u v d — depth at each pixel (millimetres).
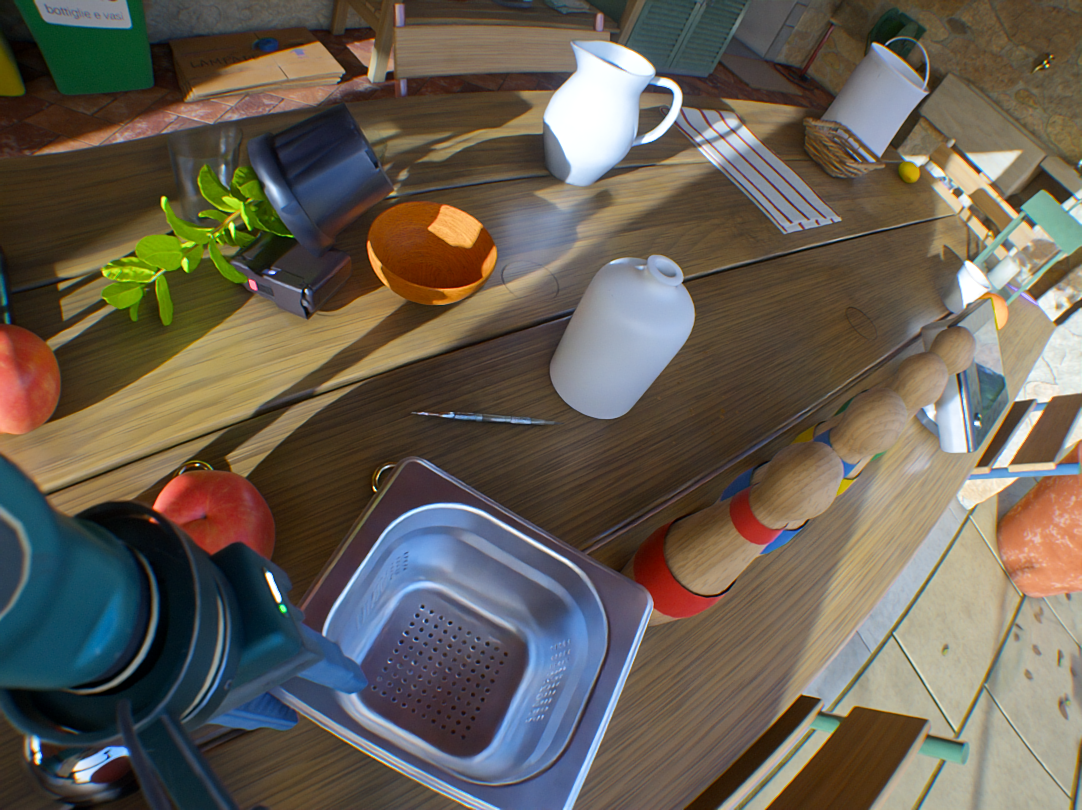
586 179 747
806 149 1132
